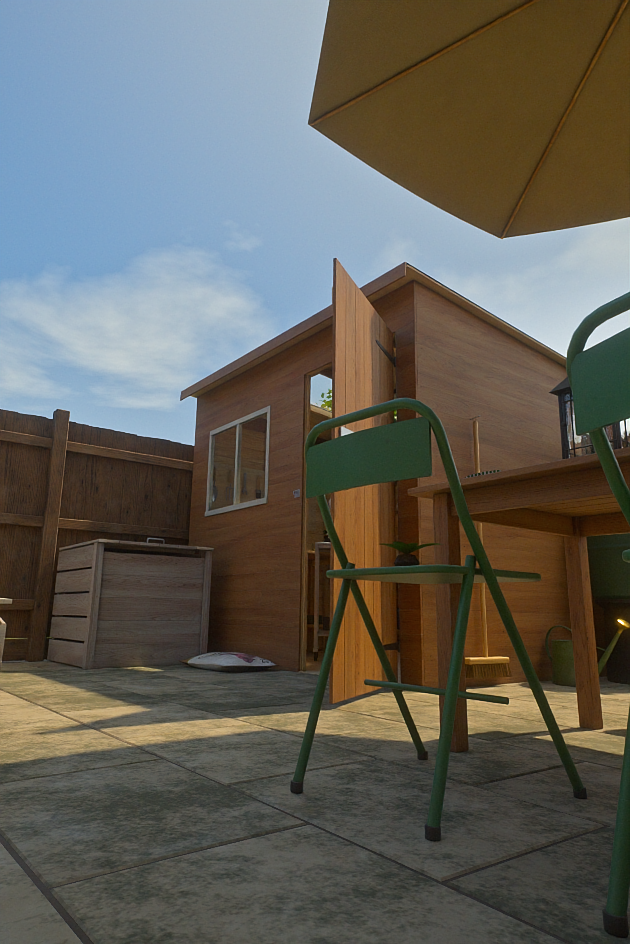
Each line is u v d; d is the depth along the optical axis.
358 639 2.735
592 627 2.226
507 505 1.716
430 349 3.553
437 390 3.532
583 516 2.284
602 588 3.793
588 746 1.860
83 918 0.786
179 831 1.083
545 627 3.784
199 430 5.441
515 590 3.667
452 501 1.869
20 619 4.540
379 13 1.997
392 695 2.874
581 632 2.211
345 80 2.231
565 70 2.375
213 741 1.812
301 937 0.744
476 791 1.355
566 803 1.291
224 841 1.040
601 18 2.235
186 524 5.458
